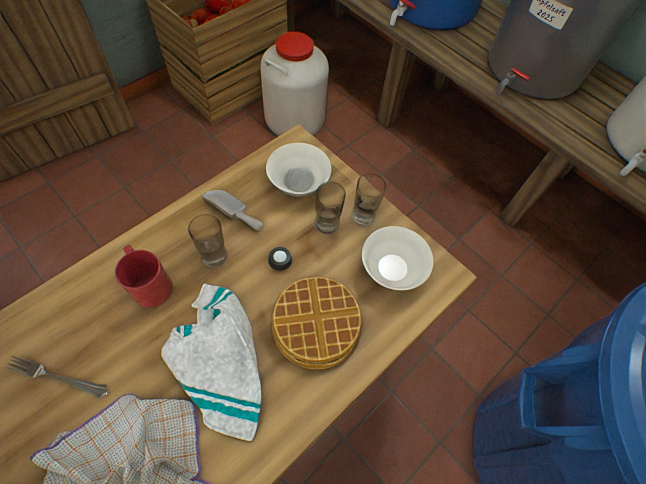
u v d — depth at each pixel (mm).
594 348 886
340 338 816
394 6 1820
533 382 1003
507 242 1942
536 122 1584
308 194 972
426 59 1747
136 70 2130
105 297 863
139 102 2202
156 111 2180
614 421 763
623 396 779
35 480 705
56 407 760
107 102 1916
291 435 764
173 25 1812
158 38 2015
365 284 915
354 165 2097
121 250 915
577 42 1420
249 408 772
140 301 829
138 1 1908
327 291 860
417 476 1463
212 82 1967
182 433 750
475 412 1577
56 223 1836
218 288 868
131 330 834
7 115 1683
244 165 1046
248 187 1015
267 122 2135
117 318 844
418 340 1694
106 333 828
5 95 1645
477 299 1796
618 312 880
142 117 2155
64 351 807
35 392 769
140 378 793
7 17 1462
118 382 787
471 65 1715
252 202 996
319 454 1475
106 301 859
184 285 886
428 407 1574
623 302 902
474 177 2111
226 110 2156
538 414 1092
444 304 905
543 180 1698
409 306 897
